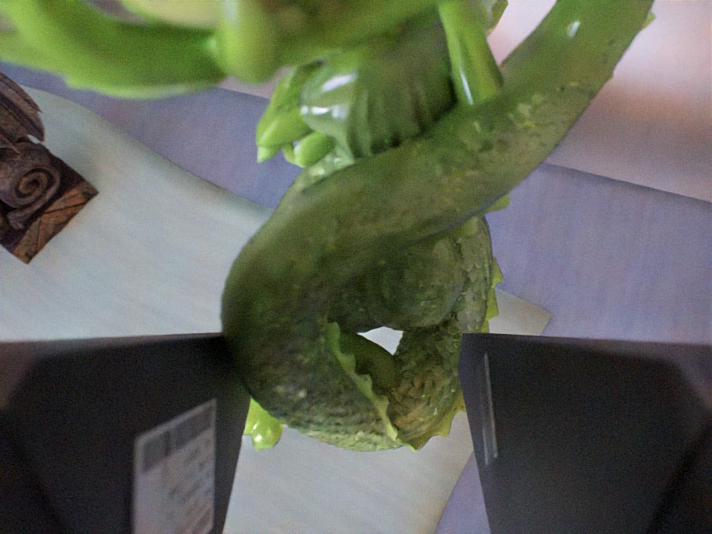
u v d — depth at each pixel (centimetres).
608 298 20.1
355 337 13.8
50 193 22.6
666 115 27.1
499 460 9.6
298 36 6.3
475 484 18.3
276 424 13.9
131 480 6.0
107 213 23.8
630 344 6.9
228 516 18.7
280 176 23.6
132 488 6.0
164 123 25.4
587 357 5.9
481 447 11.0
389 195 8.4
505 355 9.2
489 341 10.4
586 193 21.8
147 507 6.3
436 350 13.8
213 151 24.5
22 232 22.3
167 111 25.6
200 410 8.5
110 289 22.4
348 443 12.6
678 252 20.5
